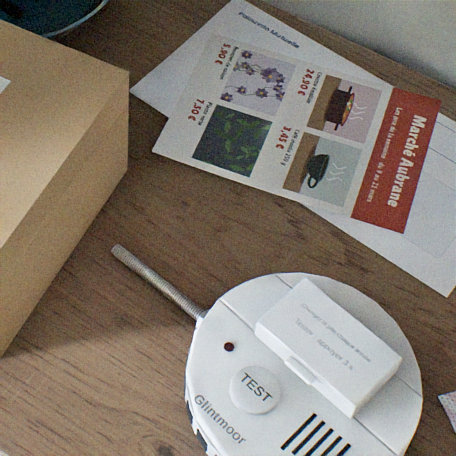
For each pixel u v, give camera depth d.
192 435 0.529
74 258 0.594
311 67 0.688
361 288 0.586
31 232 0.527
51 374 0.549
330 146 0.646
